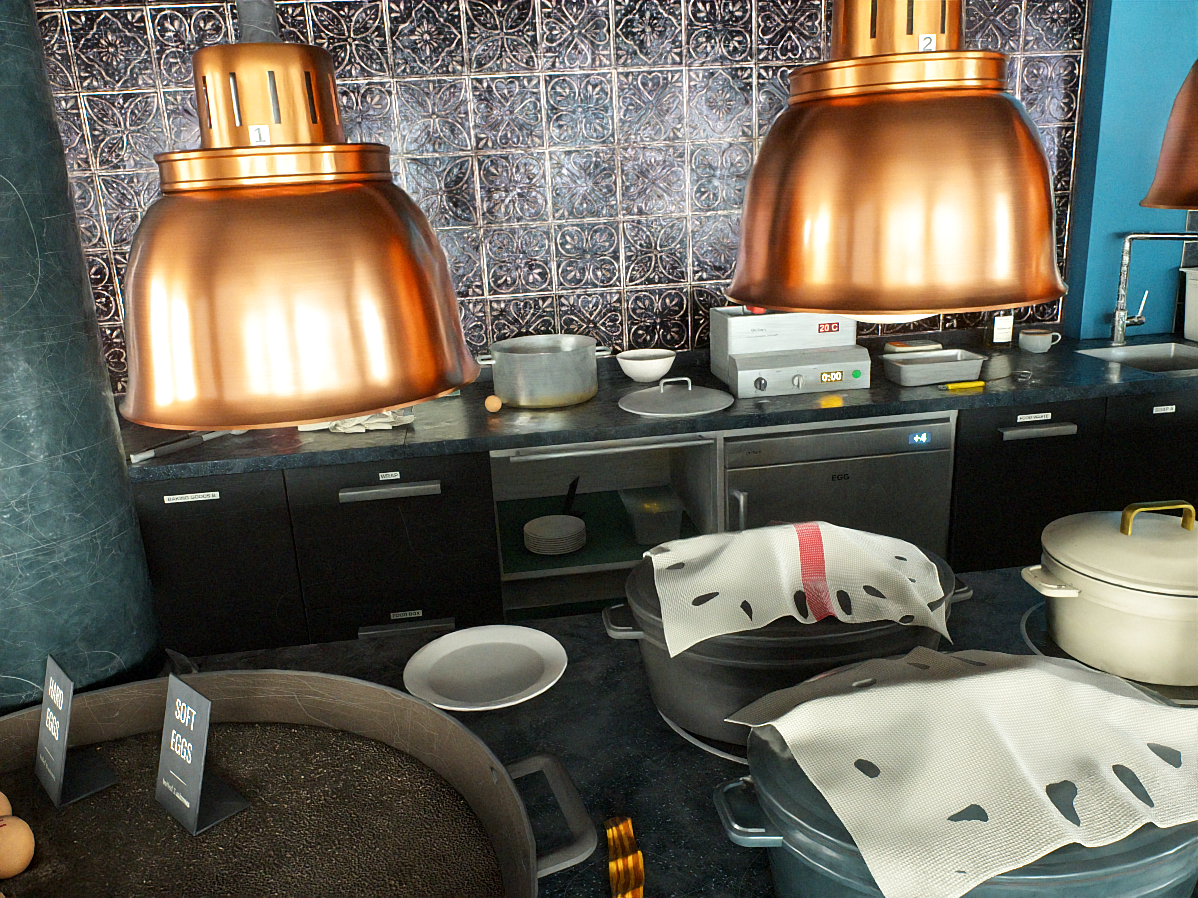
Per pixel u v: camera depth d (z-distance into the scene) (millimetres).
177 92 2497
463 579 2321
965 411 2383
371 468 2210
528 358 2415
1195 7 2718
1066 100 2835
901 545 1052
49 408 891
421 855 749
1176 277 2950
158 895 719
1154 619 990
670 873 787
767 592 928
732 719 778
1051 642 1122
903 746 662
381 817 797
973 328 3001
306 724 945
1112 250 2895
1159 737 678
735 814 687
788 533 989
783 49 2683
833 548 979
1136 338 2945
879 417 2378
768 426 2343
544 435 2225
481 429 2277
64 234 902
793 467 2362
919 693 685
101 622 959
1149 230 2893
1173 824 605
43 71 886
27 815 815
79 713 930
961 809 617
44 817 818
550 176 2690
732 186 2772
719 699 935
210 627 2264
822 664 896
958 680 686
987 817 610
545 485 2932
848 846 611
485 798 792
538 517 2754
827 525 999
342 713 935
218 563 2222
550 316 2805
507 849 732
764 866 789
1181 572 987
